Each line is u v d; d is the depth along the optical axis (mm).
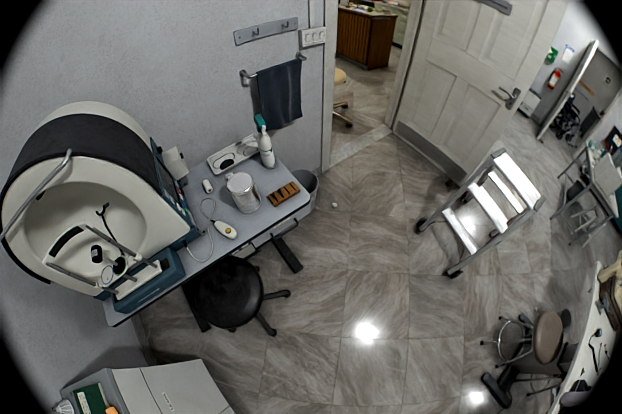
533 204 806
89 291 512
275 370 1089
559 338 568
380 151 2017
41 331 353
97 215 587
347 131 2172
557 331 595
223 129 998
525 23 586
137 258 515
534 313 1090
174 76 659
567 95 1463
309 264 1462
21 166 181
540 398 654
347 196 1748
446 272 1322
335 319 1262
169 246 683
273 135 1243
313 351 1156
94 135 349
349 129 2190
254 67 854
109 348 736
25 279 387
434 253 1467
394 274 1403
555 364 522
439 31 1113
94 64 406
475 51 994
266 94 918
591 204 1617
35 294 418
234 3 578
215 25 608
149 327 1173
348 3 2426
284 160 1469
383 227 1596
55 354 362
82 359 502
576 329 865
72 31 267
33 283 432
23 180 196
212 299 850
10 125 235
